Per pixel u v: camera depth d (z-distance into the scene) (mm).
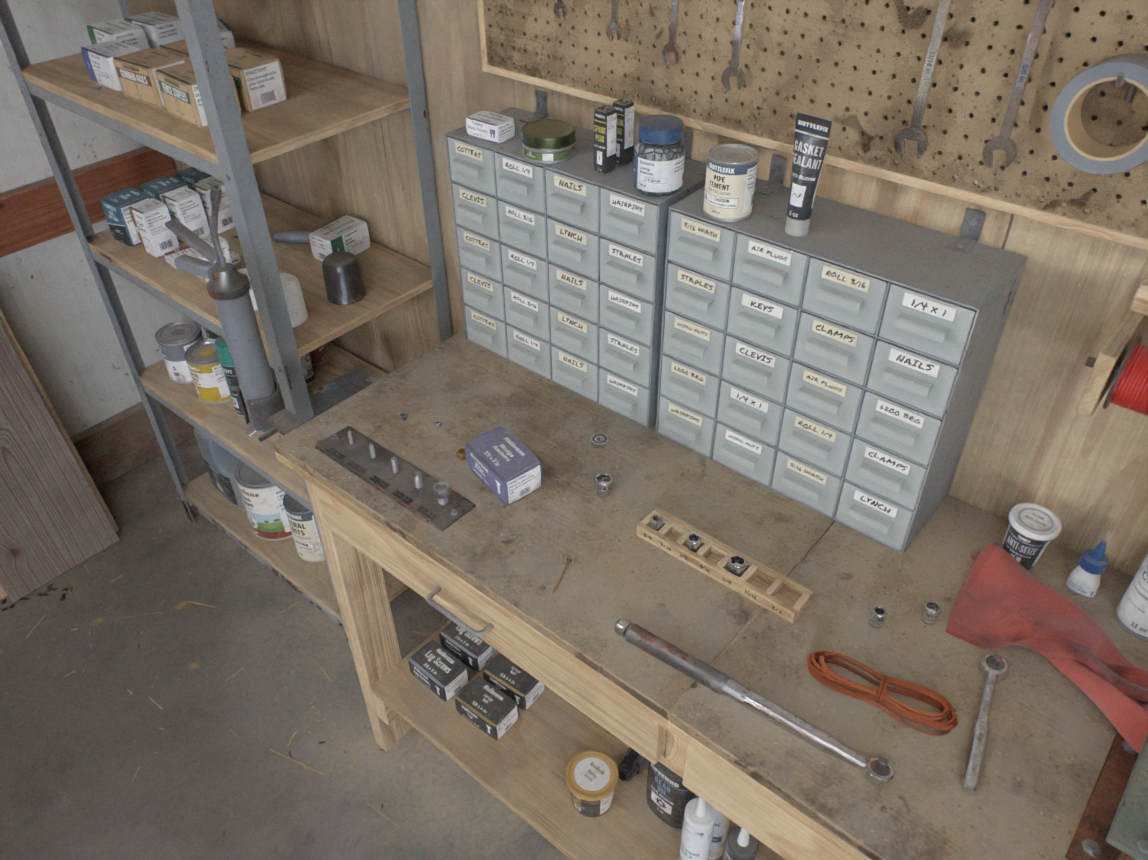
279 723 2087
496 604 1228
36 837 1882
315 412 2158
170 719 2099
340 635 2284
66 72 1800
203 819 1908
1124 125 953
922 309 1057
